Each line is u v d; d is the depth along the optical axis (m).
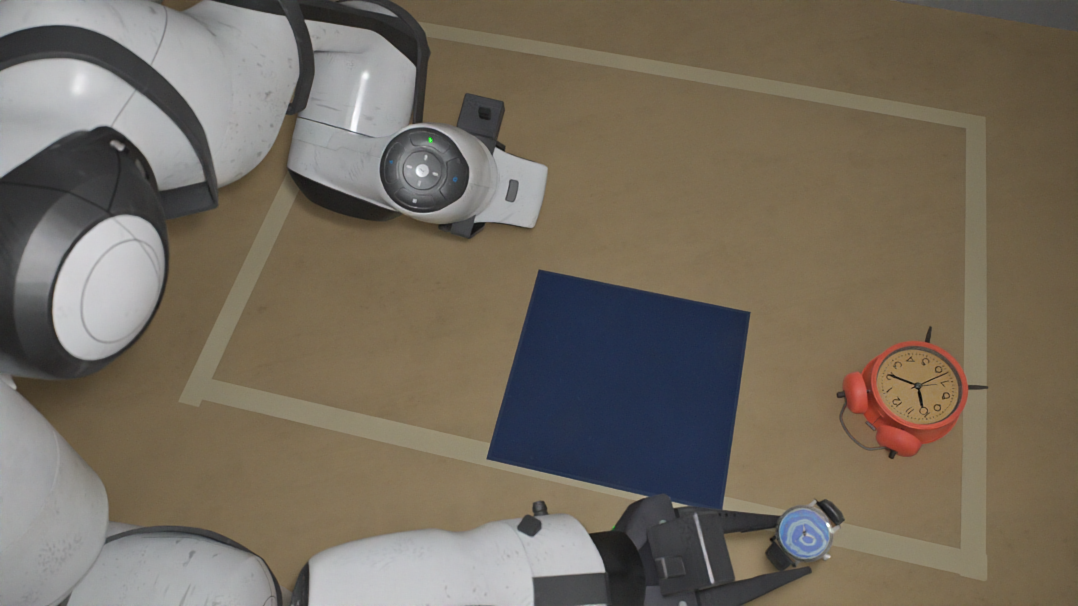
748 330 1.071
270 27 0.550
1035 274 1.103
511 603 0.479
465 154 0.690
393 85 0.721
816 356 1.053
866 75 1.264
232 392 1.040
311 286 1.108
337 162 0.709
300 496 0.979
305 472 0.992
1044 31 1.302
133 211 0.377
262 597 0.590
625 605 0.531
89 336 0.367
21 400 0.445
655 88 1.256
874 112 1.231
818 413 1.018
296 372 1.051
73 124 0.398
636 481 0.980
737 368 1.044
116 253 0.365
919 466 0.986
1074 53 1.281
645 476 0.982
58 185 0.352
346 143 0.705
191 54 0.466
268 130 0.547
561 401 1.027
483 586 0.477
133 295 0.378
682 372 1.042
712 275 1.108
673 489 0.975
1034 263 1.111
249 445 1.008
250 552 0.624
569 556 0.505
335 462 0.998
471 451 1.002
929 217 1.146
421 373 1.049
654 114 1.233
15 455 0.421
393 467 0.994
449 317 1.084
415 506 0.972
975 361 1.046
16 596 0.459
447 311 1.088
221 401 1.035
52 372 0.367
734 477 0.983
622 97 1.249
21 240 0.337
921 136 1.210
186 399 1.036
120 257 0.367
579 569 0.503
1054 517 0.956
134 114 0.432
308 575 0.456
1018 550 0.940
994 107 1.233
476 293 1.100
